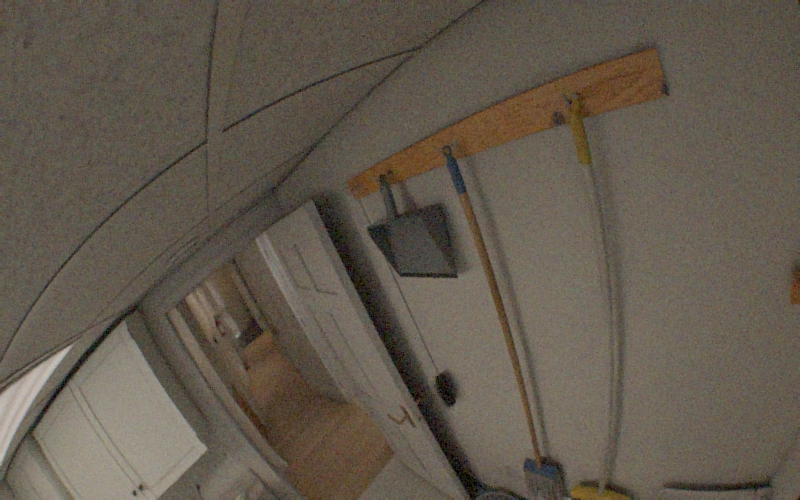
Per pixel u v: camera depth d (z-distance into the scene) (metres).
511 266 0.713
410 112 0.714
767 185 0.145
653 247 0.404
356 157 0.971
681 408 0.426
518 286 0.725
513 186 0.605
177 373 1.303
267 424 3.618
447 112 0.637
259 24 0.187
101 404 0.774
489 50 0.490
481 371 1.036
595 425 0.703
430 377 1.382
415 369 1.464
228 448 1.441
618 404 0.604
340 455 2.655
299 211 1.092
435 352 1.221
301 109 0.514
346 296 1.146
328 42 0.309
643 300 0.458
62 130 0.082
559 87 0.413
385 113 0.778
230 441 1.456
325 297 1.365
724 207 0.248
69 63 0.058
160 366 1.129
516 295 0.744
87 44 0.063
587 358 0.640
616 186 0.425
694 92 0.233
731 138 0.197
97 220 0.211
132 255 0.450
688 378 0.396
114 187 0.202
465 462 1.674
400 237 0.950
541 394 0.841
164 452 0.968
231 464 1.435
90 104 0.096
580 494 0.792
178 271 1.358
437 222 0.766
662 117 0.302
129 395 0.895
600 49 0.337
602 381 0.625
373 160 0.915
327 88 0.492
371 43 0.397
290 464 2.814
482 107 0.567
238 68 0.228
